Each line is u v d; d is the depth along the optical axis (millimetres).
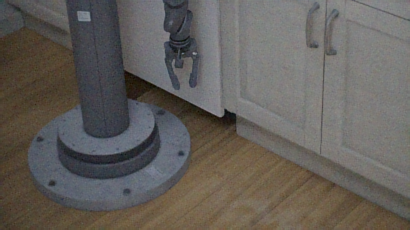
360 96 2463
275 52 2620
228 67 2797
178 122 3019
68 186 2744
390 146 2468
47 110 3177
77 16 2566
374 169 2550
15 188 2812
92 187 2738
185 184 2812
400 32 2266
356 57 2410
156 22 2933
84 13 2552
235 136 3021
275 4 2534
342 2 2355
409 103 2351
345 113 2542
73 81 3335
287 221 2655
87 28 2580
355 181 2726
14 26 3656
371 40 2348
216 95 2885
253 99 2791
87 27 2578
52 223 2670
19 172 2880
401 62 2309
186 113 3142
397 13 2245
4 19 3611
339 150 2616
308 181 2811
